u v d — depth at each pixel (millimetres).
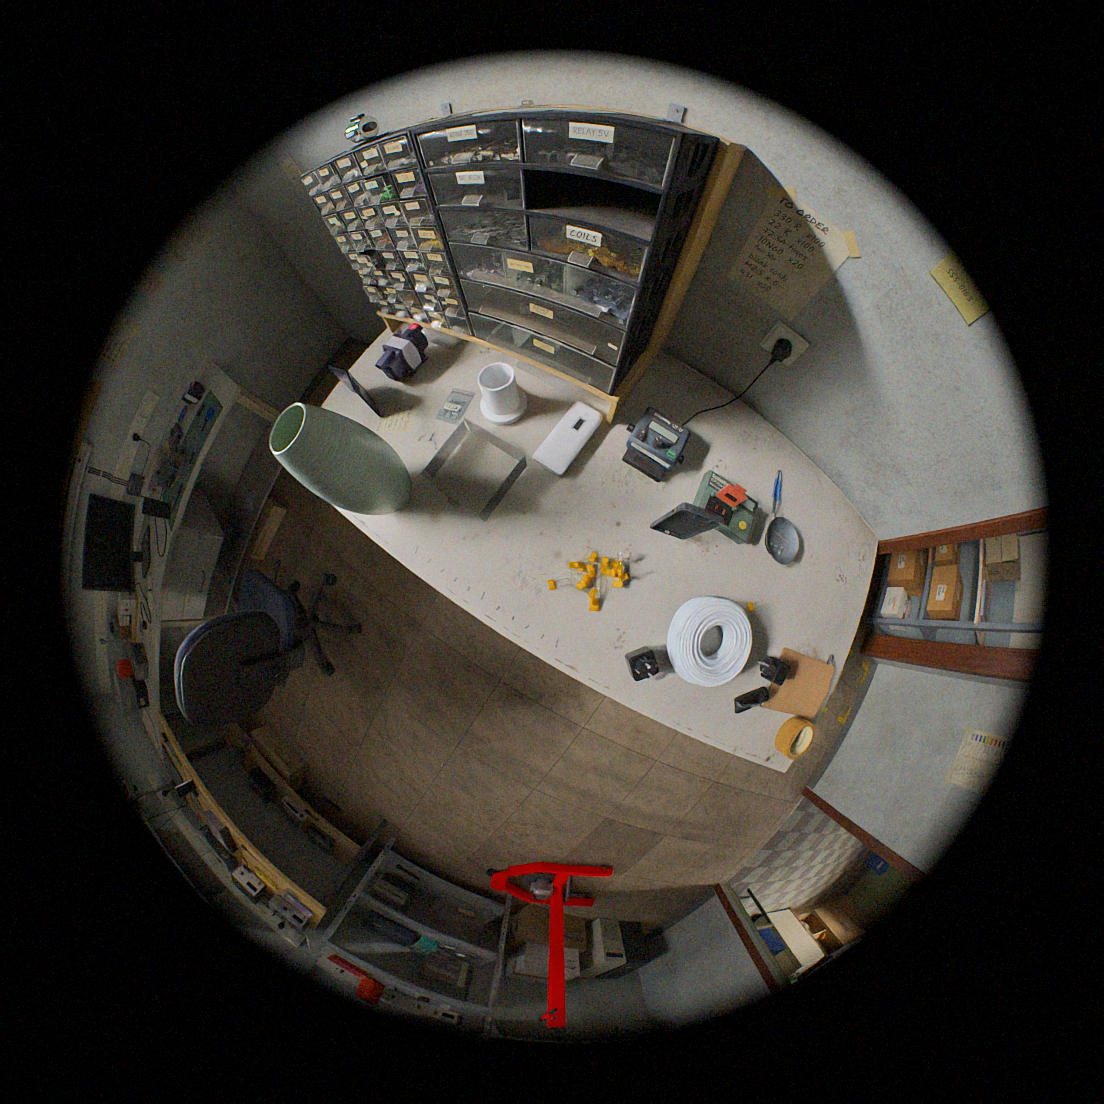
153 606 470
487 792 1144
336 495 346
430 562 527
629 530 533
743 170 123
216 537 766
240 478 1177
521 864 1074
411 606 1255
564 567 526
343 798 1105
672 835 1095
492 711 1201
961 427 155
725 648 470
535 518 536
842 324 248
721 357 515
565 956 621
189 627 999
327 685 1200
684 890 1009
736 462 551
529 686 1216
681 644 456
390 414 564
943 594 646
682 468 548
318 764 1131
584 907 1005
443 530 534
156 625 461
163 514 475
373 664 1220
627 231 178
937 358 131
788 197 123
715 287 364
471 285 369
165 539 499
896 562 1085
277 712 1164
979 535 201
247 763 881
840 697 1173
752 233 219
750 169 115
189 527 611
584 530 533
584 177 182
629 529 534
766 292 306
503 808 1132
